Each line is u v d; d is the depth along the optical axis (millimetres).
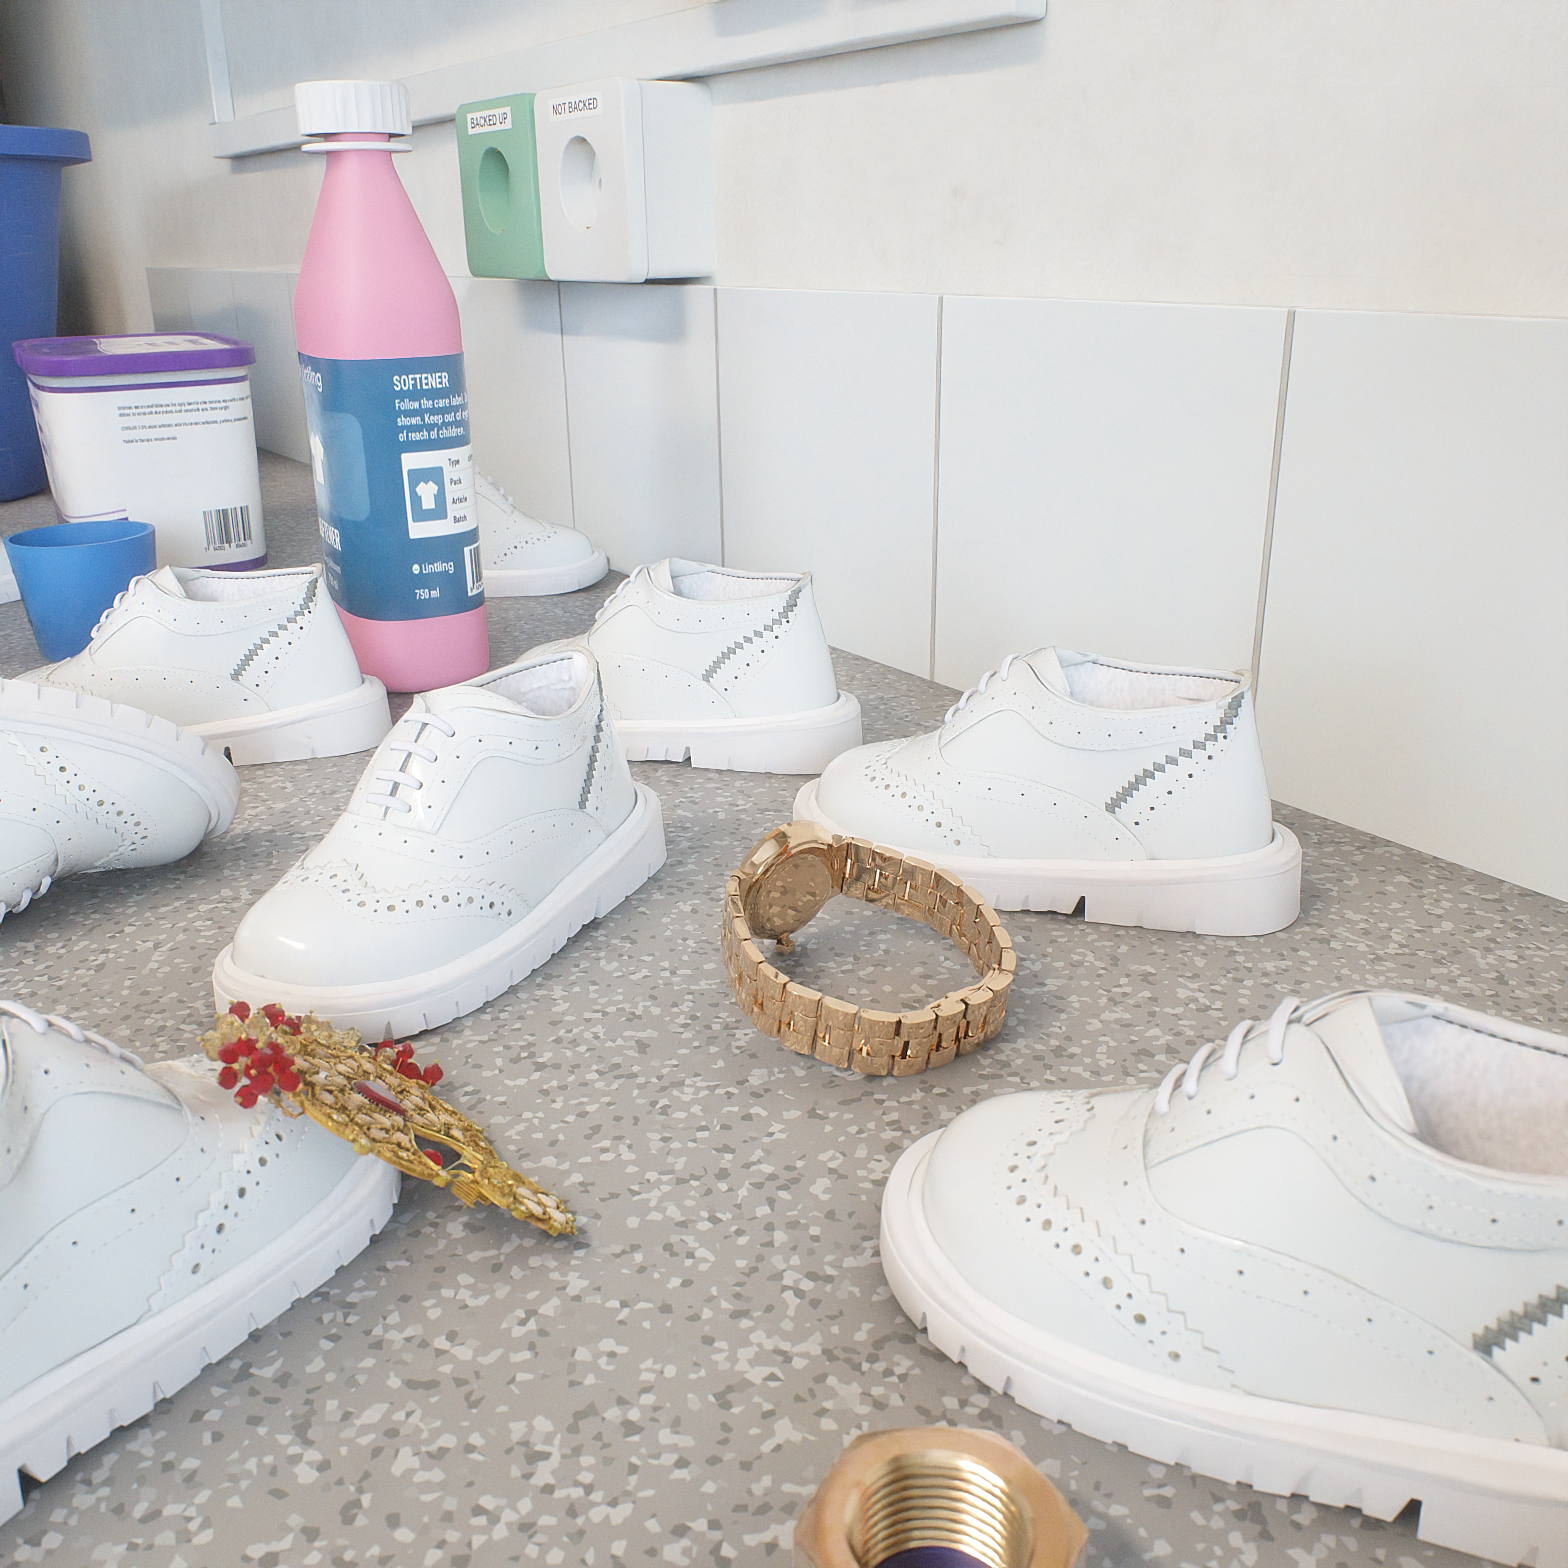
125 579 608
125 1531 200
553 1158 280
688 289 655
